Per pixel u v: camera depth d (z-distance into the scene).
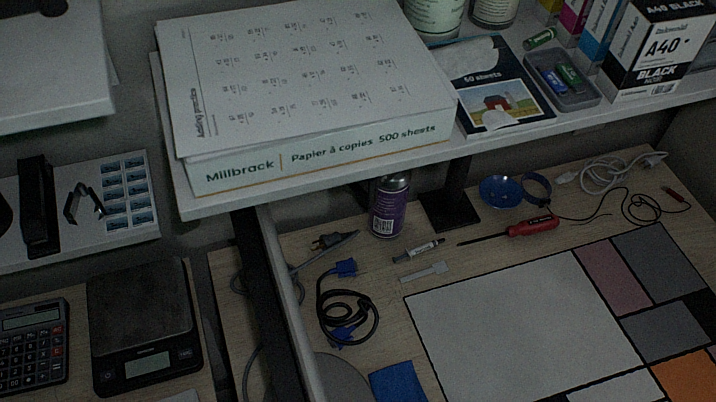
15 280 1.000
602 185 1.190
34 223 0.731
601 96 0.708
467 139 0.672
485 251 1.092
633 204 1.169
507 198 1.162
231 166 0.594
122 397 0.911
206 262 1.132
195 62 0.652
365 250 1.086
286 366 0.604
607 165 1.206
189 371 0.922
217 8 0.739
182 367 0.917
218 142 0.581
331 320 0.972
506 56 0.750
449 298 1.030
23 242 0.766
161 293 0.982
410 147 0.660
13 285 1.008
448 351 0.971
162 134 0.863
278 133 0.591
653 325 1.011
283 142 0.591
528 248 1.099
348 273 1.039
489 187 1.173
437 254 1.085
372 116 0.610
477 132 0.669
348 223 1.121
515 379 0.946
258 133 0.590
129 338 0.933
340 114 0.610
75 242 0.768
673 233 1.130
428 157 0.666
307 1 0.726
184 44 0.670
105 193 0.816
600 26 0.703
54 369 0.918
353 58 0.665
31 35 0.546
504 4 0.764
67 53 0.532
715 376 0.959
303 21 0.703
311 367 0.554
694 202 1.177
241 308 1.007
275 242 0.637
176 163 0.643
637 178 1.211
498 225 1.129
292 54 0.666
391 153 0.658
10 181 0.825
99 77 0.515
